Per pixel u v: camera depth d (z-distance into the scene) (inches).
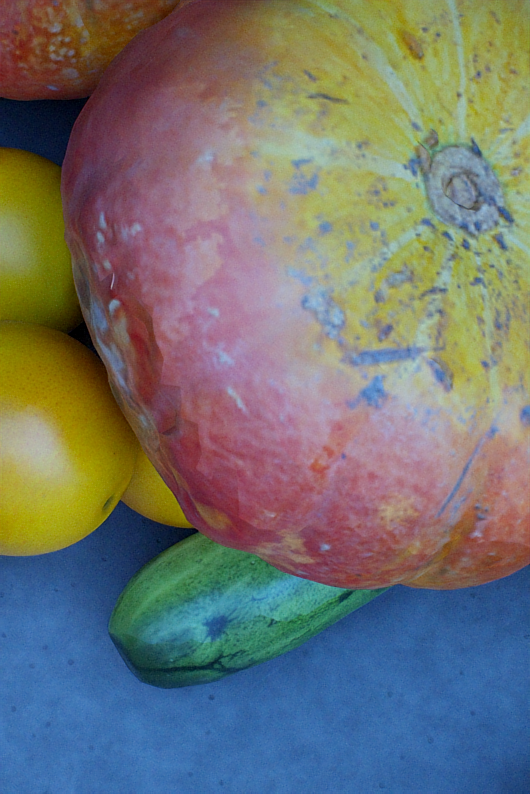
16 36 15.57
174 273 12.56
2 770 17.81
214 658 16.52
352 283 12.64
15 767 17.81
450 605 18.20
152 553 18.36
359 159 12.93
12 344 14.89
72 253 14.01
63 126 19.57
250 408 12.52
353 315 12.57
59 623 18.18
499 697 17.96
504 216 13.68
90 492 14.89
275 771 17.79
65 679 18.03
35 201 16.81
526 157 13.88
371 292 12.67
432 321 12.77
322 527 13.12
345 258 12.65
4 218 16.65
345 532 13.14
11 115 19.61
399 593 18.24
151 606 16.49
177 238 12.56
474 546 13.59
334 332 12.49
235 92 12.70
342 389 12.46
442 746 17.84
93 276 13.35
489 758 17.81
